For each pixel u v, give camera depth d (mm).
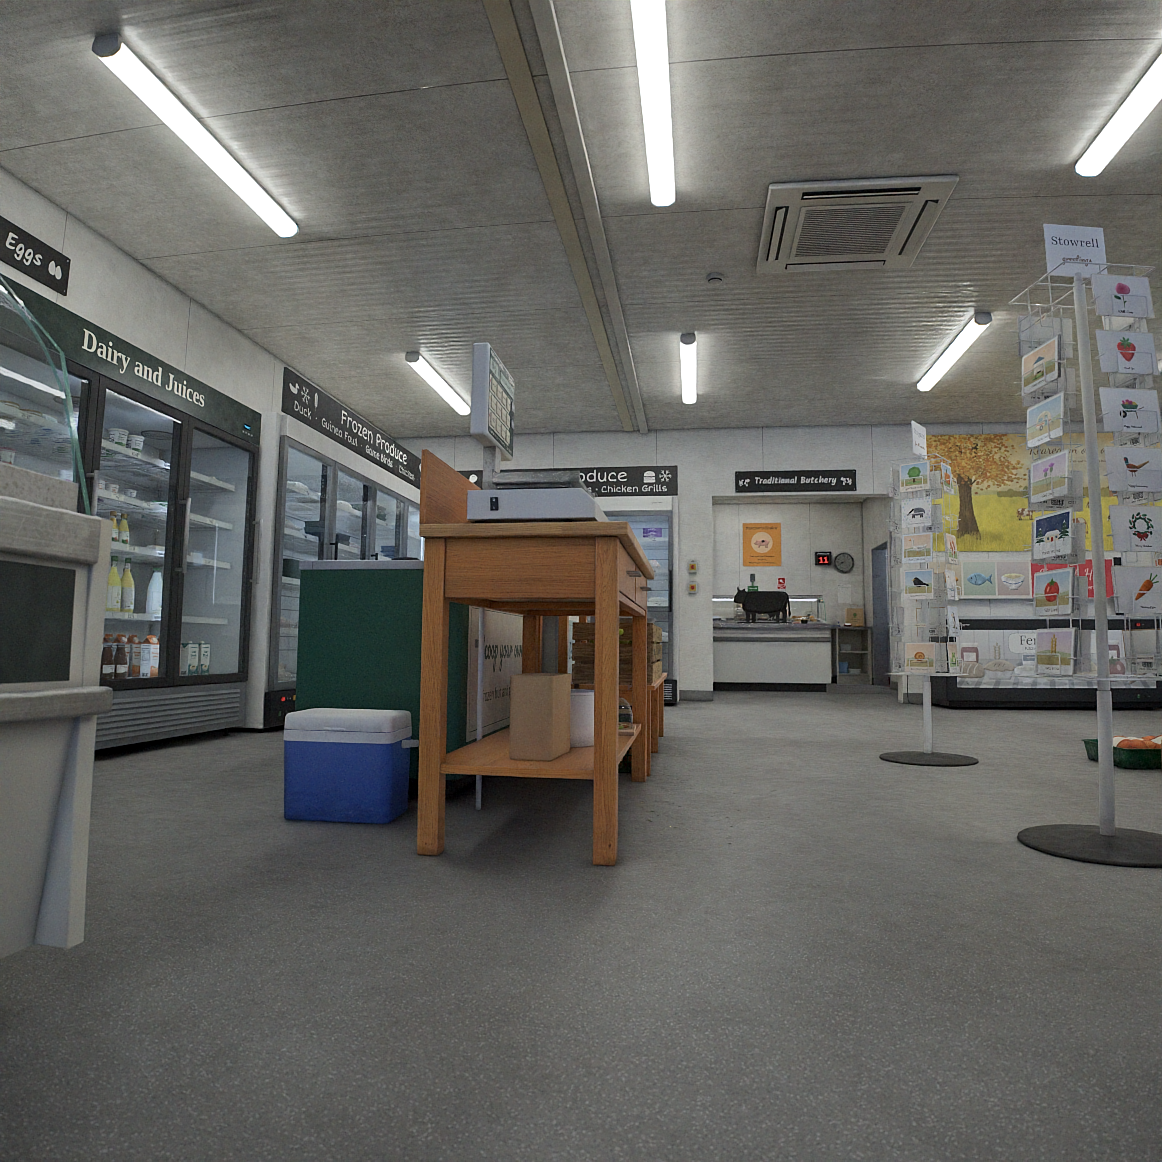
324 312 5563
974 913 1621
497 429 2266
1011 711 6907
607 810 2017
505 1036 1104
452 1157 825
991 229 4282
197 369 5390
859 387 7049
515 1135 868
